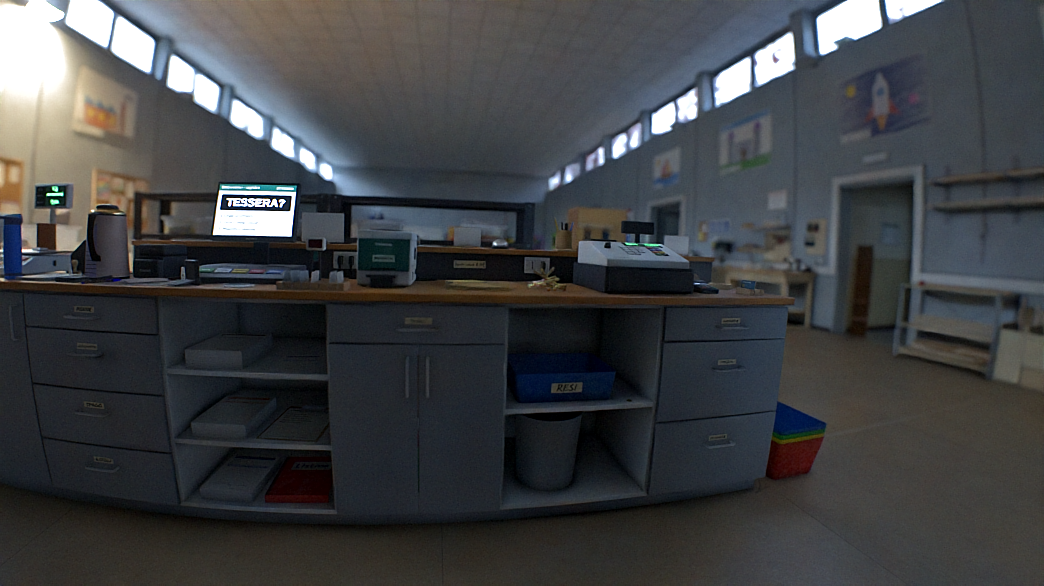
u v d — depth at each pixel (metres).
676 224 11.449
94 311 1.173
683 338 1.538
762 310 1.593
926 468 1.711
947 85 3.710
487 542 1.399
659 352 1.548
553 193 21.776
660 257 1.621
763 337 1.604
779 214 6.681
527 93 10.924
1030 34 2.626
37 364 1.137
